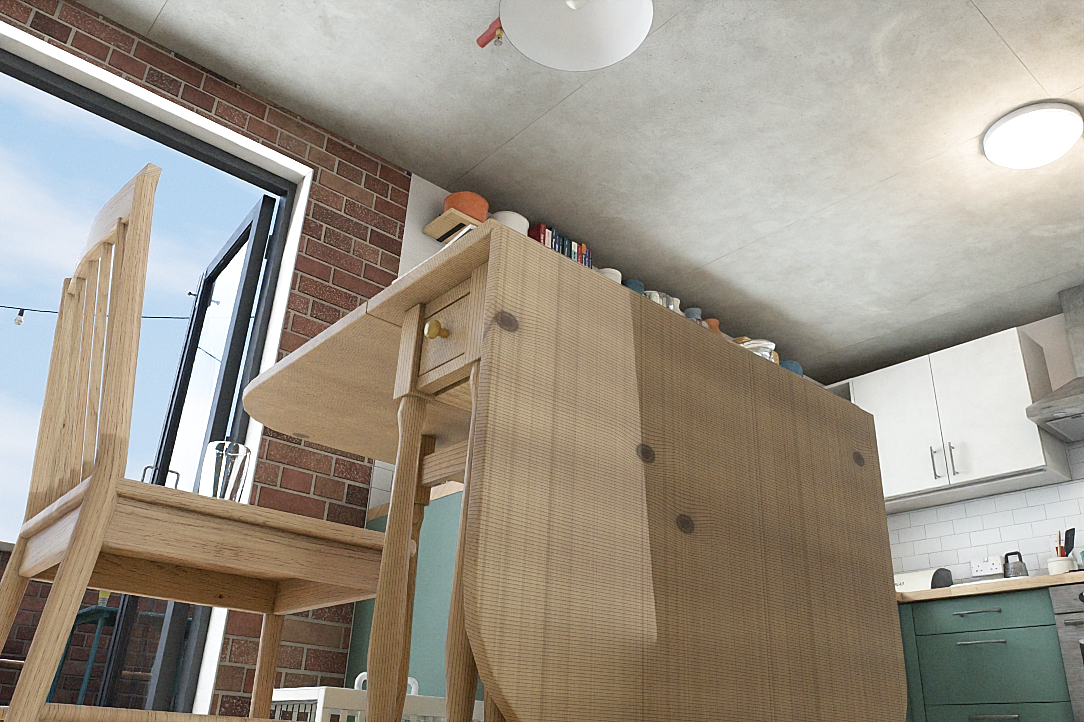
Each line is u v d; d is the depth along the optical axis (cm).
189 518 101.6
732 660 99.9
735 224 366.5
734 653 100.5
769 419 120.6
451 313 107.7
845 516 126.6
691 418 108.6
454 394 109.5
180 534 100.3
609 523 93.1
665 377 107.5
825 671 111.6
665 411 105.5
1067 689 321.8
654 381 105.8
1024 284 400.7
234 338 293.7
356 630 265.4
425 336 111.1
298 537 110.0
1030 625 338.7
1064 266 384.9
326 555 111.8
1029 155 302.4
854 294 416.1
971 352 420.7
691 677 94.5
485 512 82.3
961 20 261.2
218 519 103.8
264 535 107.1
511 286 94.0
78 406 114.5
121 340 102.0
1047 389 411.2
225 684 237.8
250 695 242.0
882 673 120.7
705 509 105.0
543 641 82.3
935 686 359.4
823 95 293.7
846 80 286.7
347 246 311.3
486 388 87.9
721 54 278.7
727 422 113.6
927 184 335.6
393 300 113.4
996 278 396.9
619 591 91.1
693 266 399.0
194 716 95.4
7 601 116.9
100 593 413.0
